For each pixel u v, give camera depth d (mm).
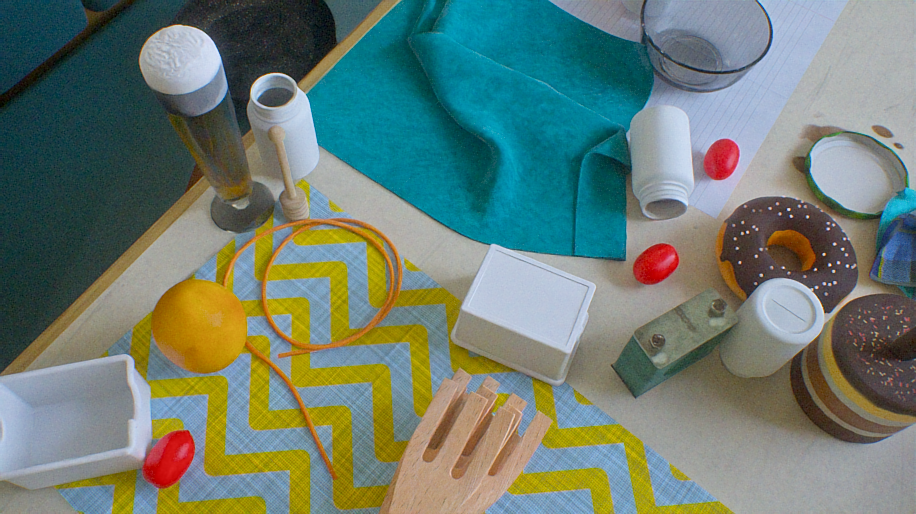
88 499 516
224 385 556
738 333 530
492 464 494
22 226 943
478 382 564
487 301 537
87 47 1080
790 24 746
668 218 626
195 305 497
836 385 516
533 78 681
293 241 614
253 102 574
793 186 657
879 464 547
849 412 519
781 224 597
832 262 576
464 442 498
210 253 608
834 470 543
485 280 546
